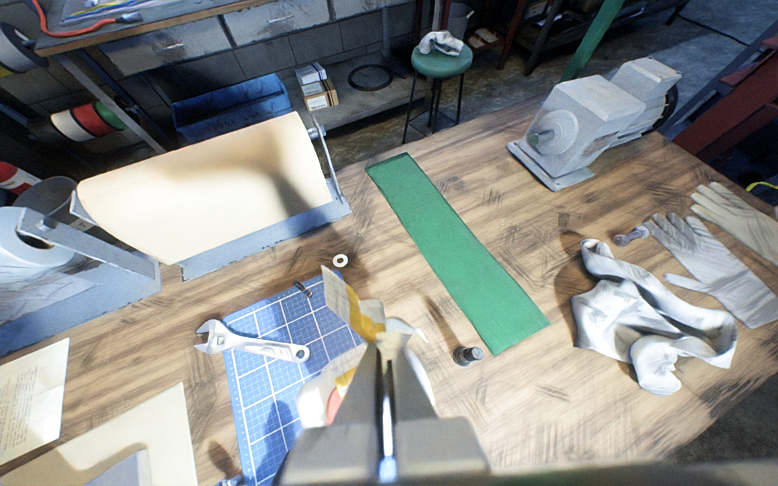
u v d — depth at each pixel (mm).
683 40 2259
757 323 403
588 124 430
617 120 424
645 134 537
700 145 861
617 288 378
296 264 490
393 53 2045
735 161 1385
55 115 1383
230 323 439
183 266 486
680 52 2174
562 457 341
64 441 372
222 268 492
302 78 1730
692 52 2167
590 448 344
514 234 501
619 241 468
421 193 549
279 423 369
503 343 402
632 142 604
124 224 333
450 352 407
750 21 2362
